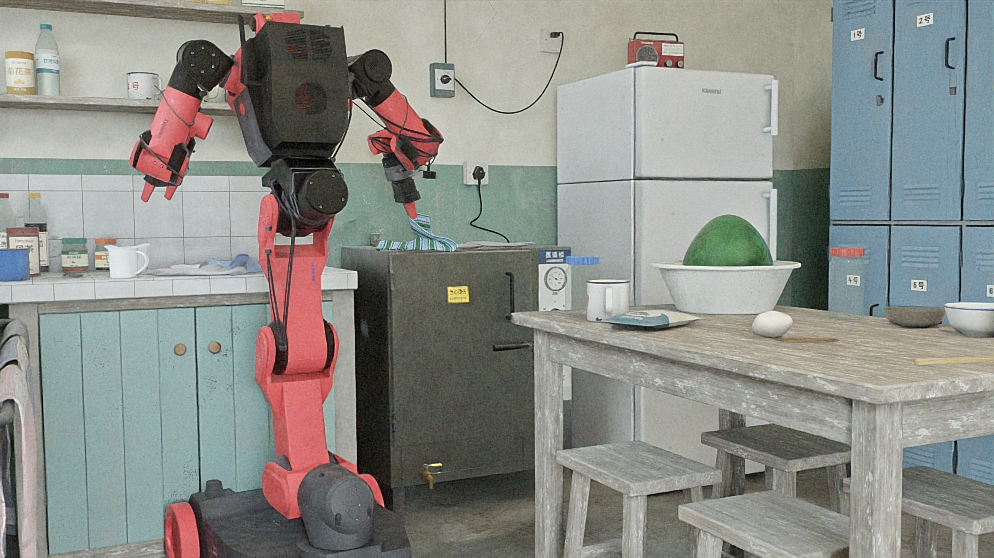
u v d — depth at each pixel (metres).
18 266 2.610
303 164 2.408
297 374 2.581
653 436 3.286
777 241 4.272
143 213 3.137
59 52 3.011
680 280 2.209
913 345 1.677
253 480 2.856
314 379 2.566
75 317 2.624
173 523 2.668
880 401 1.288
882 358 1.533
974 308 1.746
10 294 2.539
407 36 3.489
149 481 2.731
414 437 3.005
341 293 2.957
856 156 3.385
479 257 3.063
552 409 2.238
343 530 2.272
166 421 2.741
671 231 3.267
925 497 1.780
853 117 3.391
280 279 2.496
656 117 3.215
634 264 3.288
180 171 2.463
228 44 3.226
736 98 3.350
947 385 1.341
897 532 1.373
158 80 3.139
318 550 2.284
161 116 2.410
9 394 1.294
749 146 3.386
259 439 2.856
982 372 1.394
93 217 3.074
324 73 2.414
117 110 3.041
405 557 2.359
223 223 3.247
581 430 3.629
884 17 3.253
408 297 2.969
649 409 3.273
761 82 3.392
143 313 2.697
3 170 2.964
